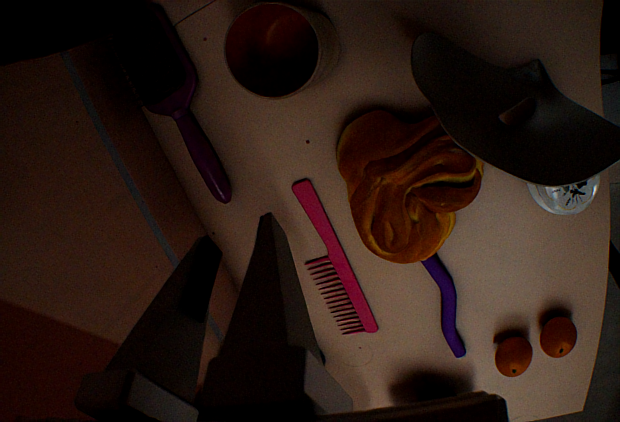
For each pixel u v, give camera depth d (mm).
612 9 536
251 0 305
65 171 333
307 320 102
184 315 117
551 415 443
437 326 438
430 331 446
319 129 360
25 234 289
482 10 235
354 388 556
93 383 96
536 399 439
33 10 157
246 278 103
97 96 359
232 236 476
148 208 406
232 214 456
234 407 72
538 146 225
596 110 233
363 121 316
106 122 367
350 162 327
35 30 155
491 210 337
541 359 402
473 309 405
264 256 106
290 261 117
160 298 119
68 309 317
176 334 111
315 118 355
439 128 298
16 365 261
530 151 225
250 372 72
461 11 244
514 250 348
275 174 406
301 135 370
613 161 168
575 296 340
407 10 264
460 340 425
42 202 308
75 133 346
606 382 1251
